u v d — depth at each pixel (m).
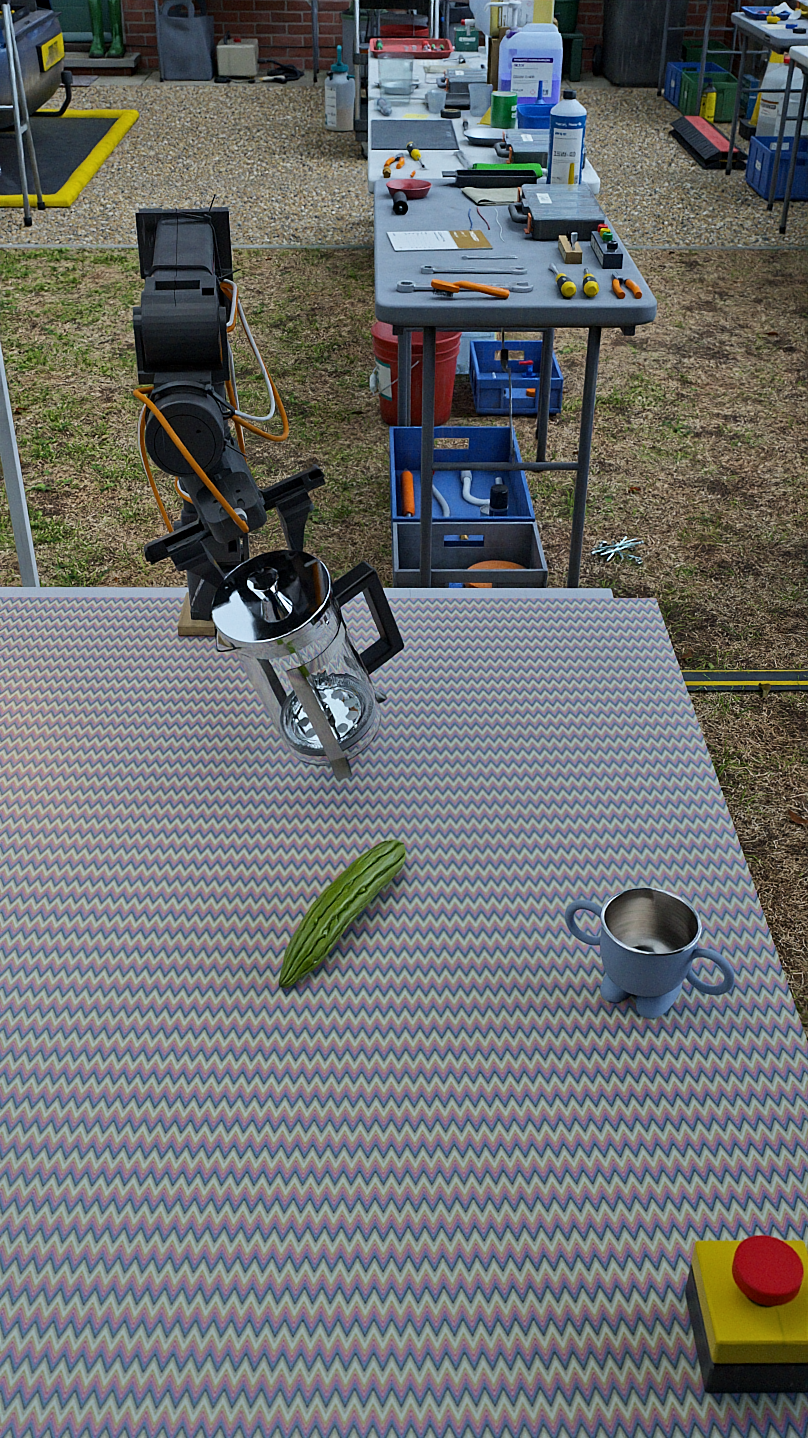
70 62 9.347
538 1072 1.009
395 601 1.613
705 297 5.168
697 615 3.107
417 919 1.148
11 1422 0.786
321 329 4.796
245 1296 0.854
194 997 1.070
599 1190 0.922
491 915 1.153
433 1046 1.029
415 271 2.715
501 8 4.191
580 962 1.106
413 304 2.531
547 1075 1.006
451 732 1.383
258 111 8.378
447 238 2.915
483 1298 0.854
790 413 4.168
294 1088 0.994
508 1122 0.970
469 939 1.128
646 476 3.738
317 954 1.081
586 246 2.885
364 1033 1.040
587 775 1.323
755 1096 0.991
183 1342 0.828
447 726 1.392
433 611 1.594
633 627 1.566
